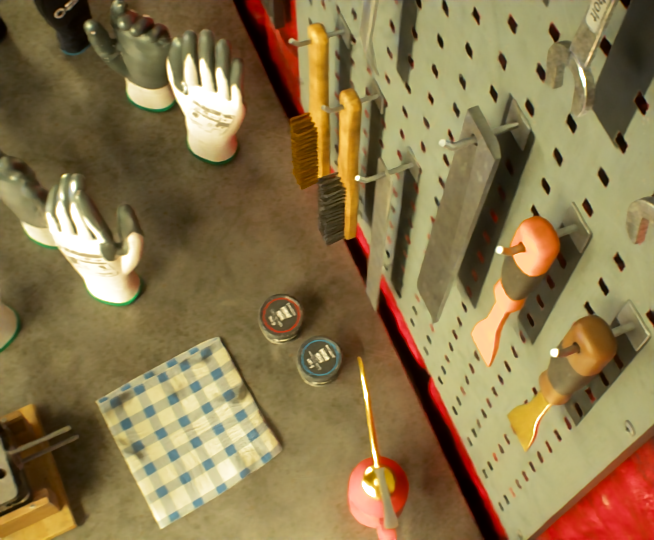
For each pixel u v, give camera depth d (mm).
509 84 660
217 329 1397
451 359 1079
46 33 1591
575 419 775
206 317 1404
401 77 880
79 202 1211
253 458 1318
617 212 580
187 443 1329
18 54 1575
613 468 782
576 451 801
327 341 1353
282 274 1429
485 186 673
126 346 1388
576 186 619
